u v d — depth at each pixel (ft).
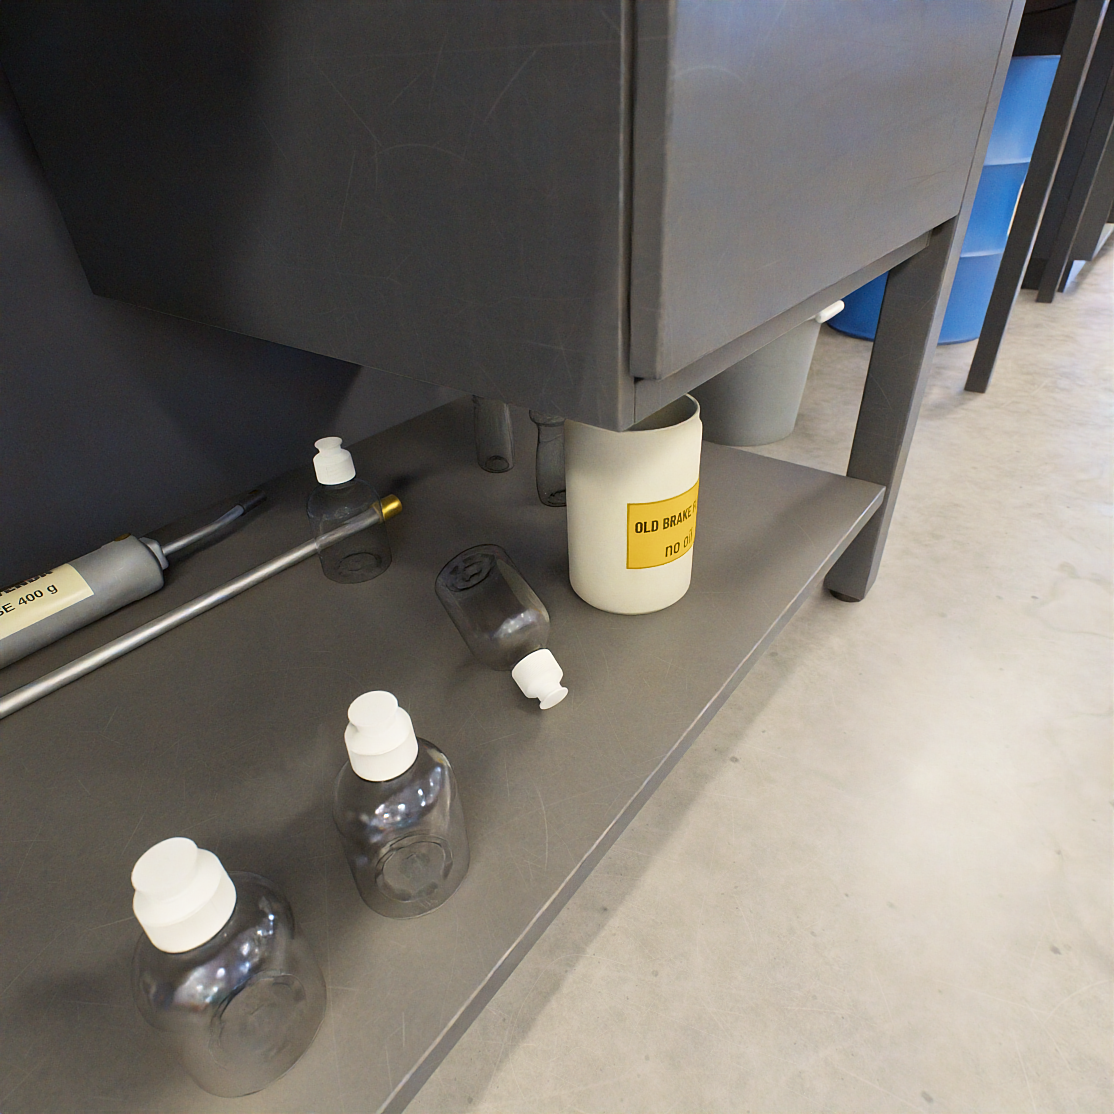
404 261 1.127
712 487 2.514
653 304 0.889
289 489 2.644
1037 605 2.751
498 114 0.896
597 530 1.788
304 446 2.929
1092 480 3.570
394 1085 1.021
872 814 1.998
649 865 1.895
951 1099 1.433
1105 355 5.124
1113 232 8.977
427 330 1.169
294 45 1.061
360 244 1.175
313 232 1.238
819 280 1.285
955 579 2.916
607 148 0.825
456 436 2.997
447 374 1.188
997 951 1.671
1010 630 2.634
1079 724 2.241
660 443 1.641
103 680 1.786
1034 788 2.047
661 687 1.680
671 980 1.647
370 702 1.086
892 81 1.258
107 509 2.395
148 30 1.267
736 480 2.551
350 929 1.217
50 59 1.530
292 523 2.425
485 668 1.763
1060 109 3.753
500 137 0.909
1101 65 5.759
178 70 1.266
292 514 2.479
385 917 1.233
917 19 1.259
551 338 1.010
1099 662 2.471
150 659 1.848
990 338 4.436
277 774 1.509
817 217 1.184
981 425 4.190
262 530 2.393
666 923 1.761
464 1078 1.500
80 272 2.120
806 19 0.941
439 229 1.049
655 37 0.742
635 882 1.856
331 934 1.211
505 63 0.857
